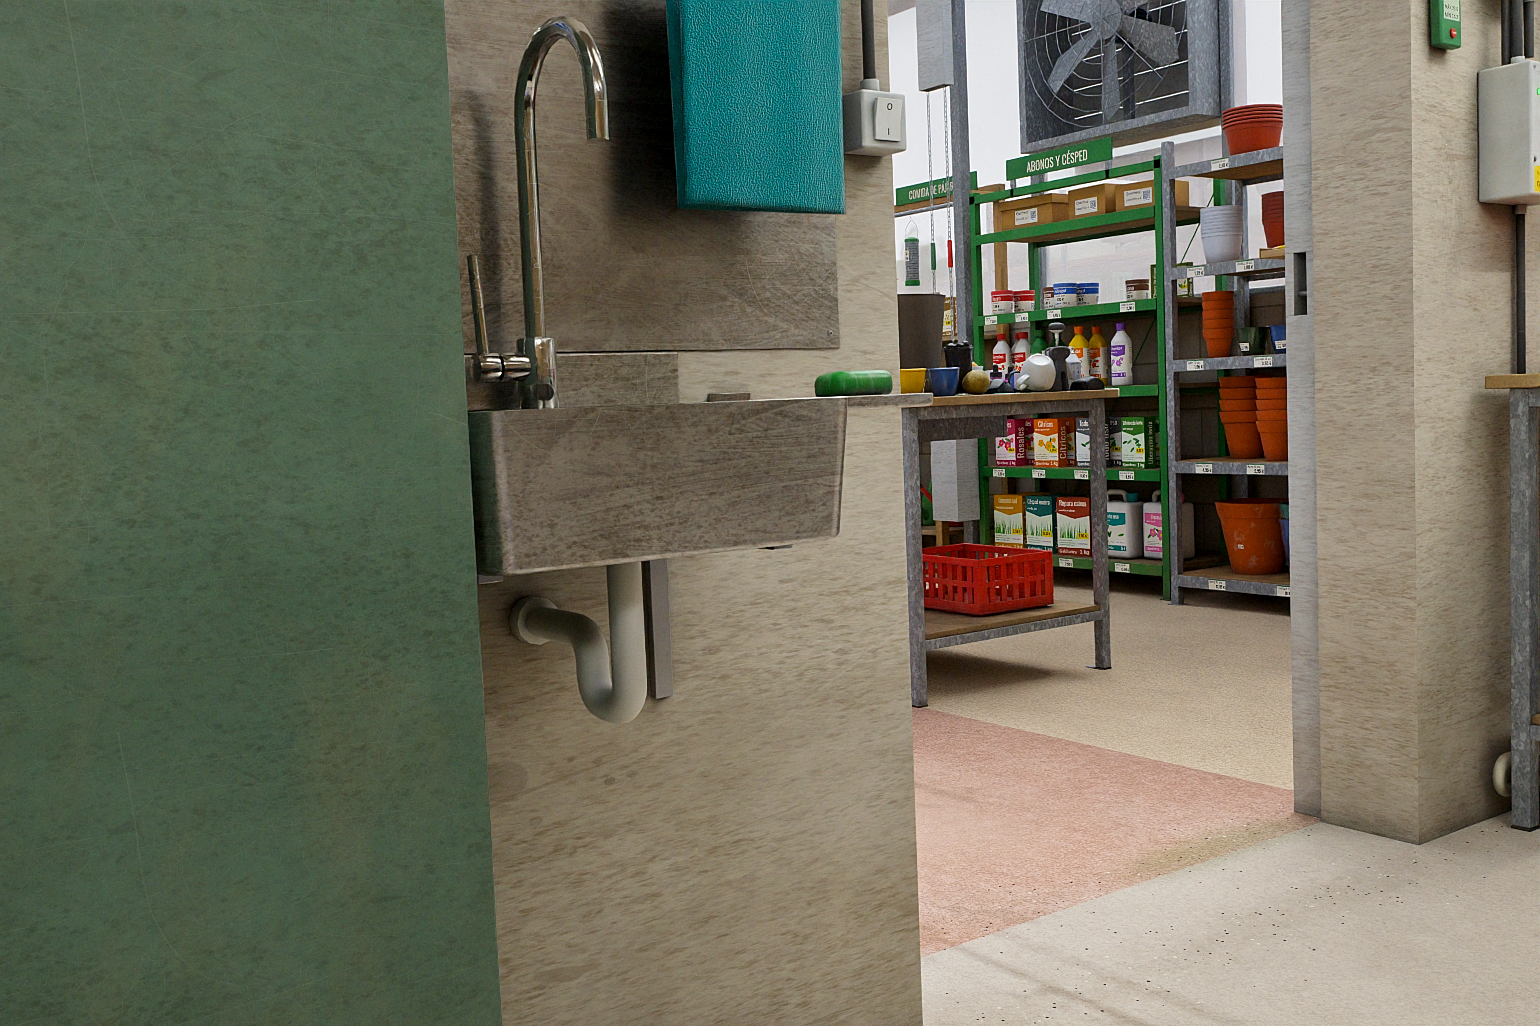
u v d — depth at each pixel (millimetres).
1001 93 6999
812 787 1826
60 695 897
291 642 979
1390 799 2679
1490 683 2766
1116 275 6505
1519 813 2702
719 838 1747
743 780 1764
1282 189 5782
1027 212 6345
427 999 1044
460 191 1524
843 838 1858
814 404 1383
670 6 1597
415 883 1036
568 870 1629
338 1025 1007
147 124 915
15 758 884
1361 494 2681
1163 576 5770
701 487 1318
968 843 2762
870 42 1805
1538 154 2607
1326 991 2029
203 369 940
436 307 1030
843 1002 1868
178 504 934
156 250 921
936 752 3473
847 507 1843
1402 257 2580
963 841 2776
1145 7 6446
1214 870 2551
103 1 898
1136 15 6289
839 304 1825
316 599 988
